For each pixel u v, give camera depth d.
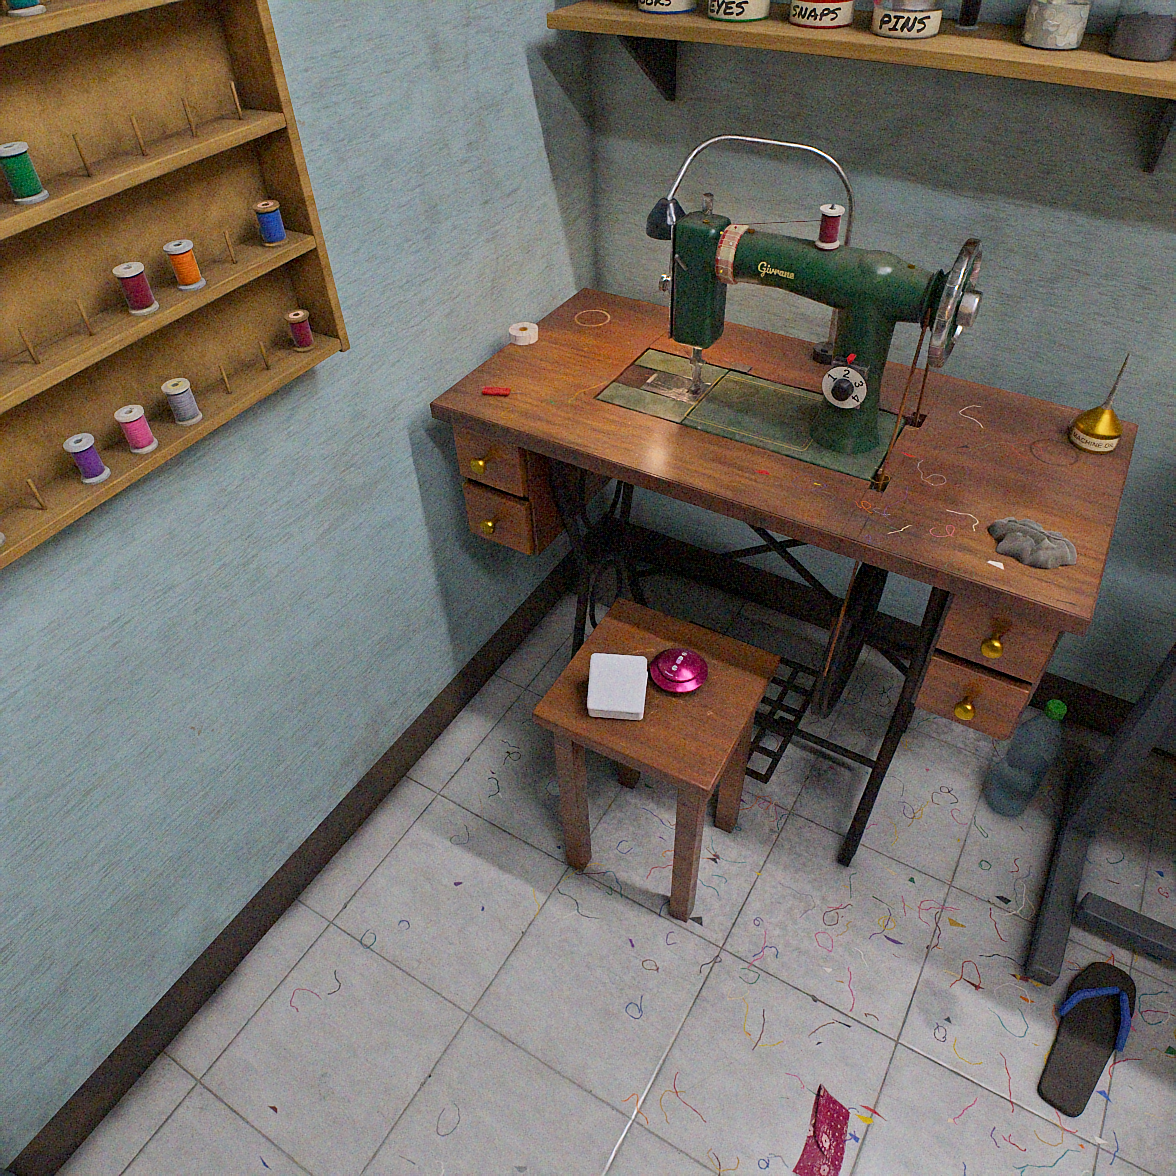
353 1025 1.366
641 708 1.196
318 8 0.948
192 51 0.831
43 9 0.664
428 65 1.119
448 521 1.536
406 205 1.177
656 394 1.278
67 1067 1.171
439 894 1.526
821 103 1.278
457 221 1.279
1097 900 1.367
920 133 1.233
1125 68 0.927
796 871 1.537
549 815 1.635
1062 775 1.660
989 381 1.408
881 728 1.756
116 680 1.031
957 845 1.561
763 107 1.326
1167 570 1.444
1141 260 1.184
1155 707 1.275
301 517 1.213
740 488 1.109
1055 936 1.383
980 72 0.983
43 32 0.659
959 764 1.687
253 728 1.276
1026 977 1.384
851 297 1.023
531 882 1.538
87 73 0.755
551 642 1.956
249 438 1.083
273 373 1.002
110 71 0.771
